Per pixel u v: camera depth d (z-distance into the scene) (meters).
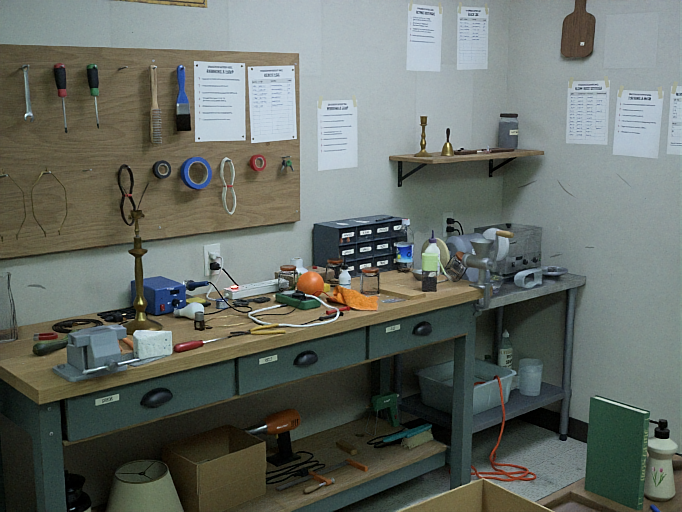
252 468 3.079
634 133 3.754
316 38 3.433
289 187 3.417
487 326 4.418
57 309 2.895
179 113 3.002
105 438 3.085
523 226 4.170
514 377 4.224
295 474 3.266
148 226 3.037
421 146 3.737
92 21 2.826
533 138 4.154
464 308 3.346
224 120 3.175
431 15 3.827
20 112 2.688
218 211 3.217
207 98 3.114
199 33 3.089
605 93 3.835
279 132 3.345
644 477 1.852
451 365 4.096
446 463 3.912
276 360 2.773
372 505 3.522
